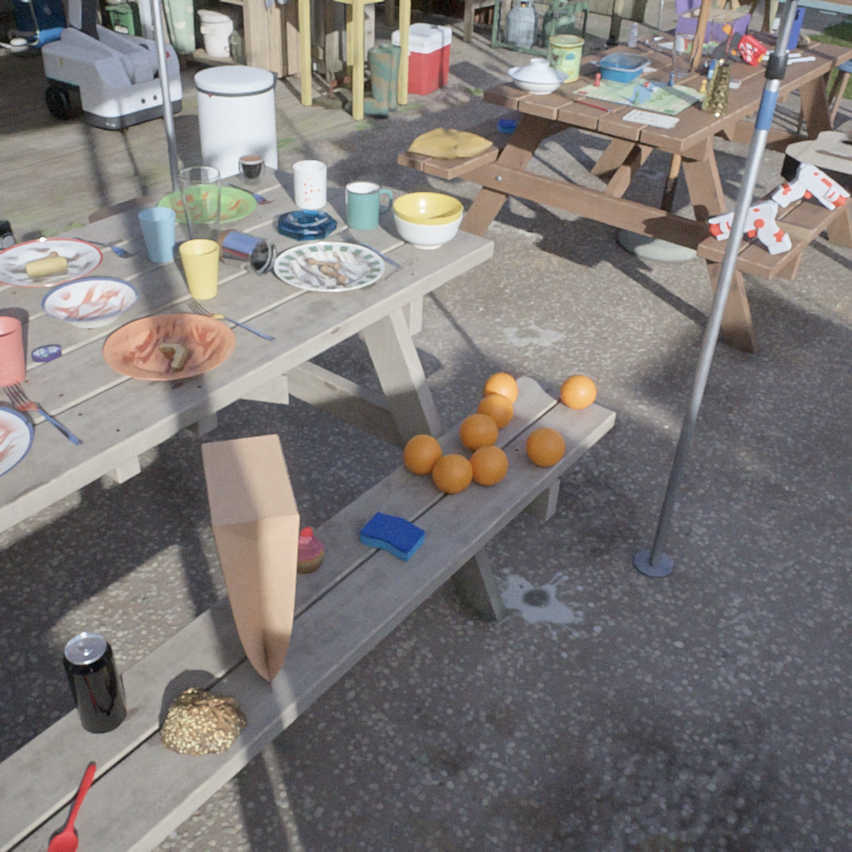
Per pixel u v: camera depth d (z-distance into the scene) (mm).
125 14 6037
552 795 1720
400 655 1986
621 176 3264
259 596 1284
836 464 2628
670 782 1752
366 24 5874
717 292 1816
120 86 4623
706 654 2022
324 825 1651
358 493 2432
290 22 5554
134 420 1395
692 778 1761
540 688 1927
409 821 1664
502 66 6276
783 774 1775
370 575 1565
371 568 1579
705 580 2209
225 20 5654
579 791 1729
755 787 1749
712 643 2049
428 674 1946
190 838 1617
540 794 1721
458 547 1632
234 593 1227
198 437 2606
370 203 1984
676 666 1990
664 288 3524
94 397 1441
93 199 4025
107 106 4629
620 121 2790
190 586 2127
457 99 5550
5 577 2122
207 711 1271
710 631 2079
